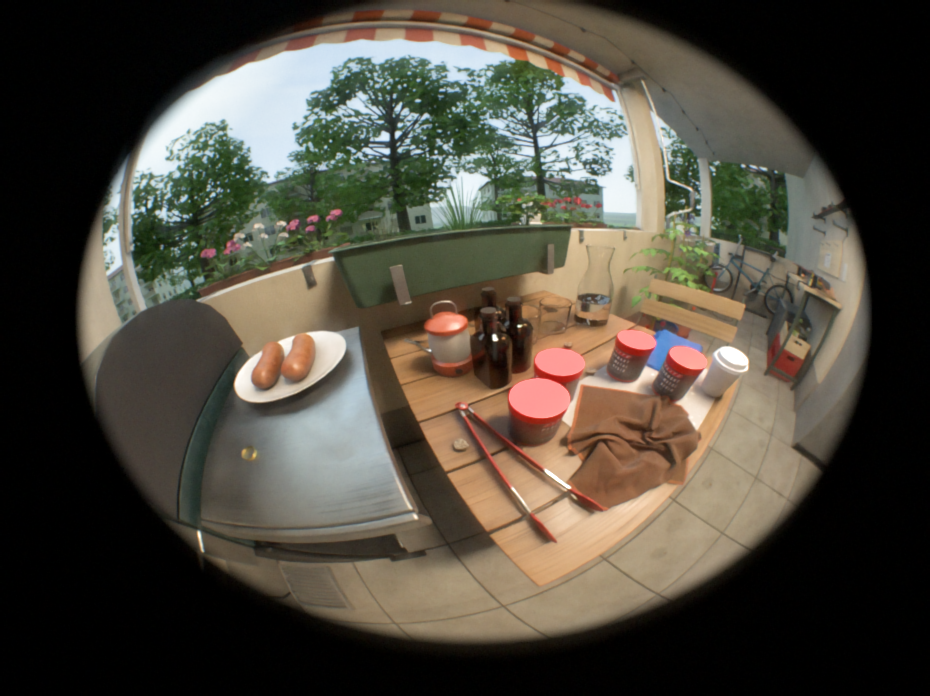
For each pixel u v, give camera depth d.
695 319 0.602
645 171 0.988
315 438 0.167
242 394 0.194
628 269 1.067
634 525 0.120
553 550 0.117
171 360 0.118
